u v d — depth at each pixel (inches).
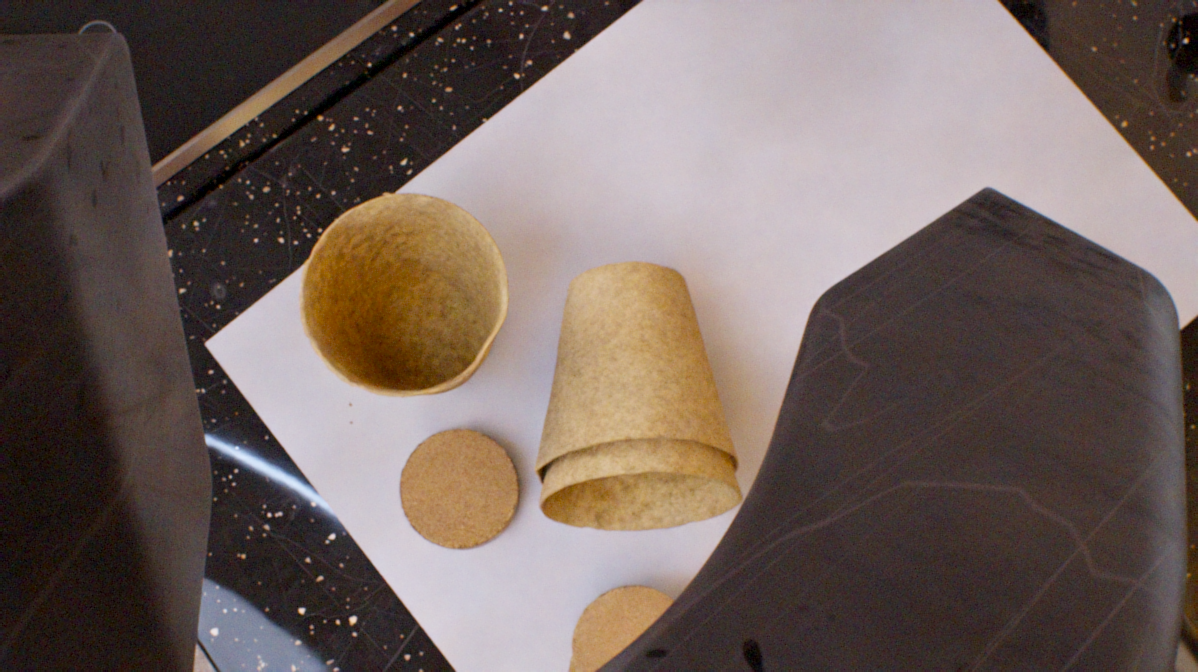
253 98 23.20
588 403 20.09
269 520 22.39
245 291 22.95
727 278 22.38
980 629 3.26
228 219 23.15
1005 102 22.44
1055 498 3.60
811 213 22.42
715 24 22.99
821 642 3.20
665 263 22.49
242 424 22.64
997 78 22.51
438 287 22.60
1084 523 3.55
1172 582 3.48
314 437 22.51
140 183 5.67
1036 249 4.46
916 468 3.62
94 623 5.60
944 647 3.21
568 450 19.97
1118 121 22.27
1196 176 22.05
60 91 4.90
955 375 3.92
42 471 4.99
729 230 22.48
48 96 4.87
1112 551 3.49
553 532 22.02
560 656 21.75
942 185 22.33
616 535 21.94
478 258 20.96
